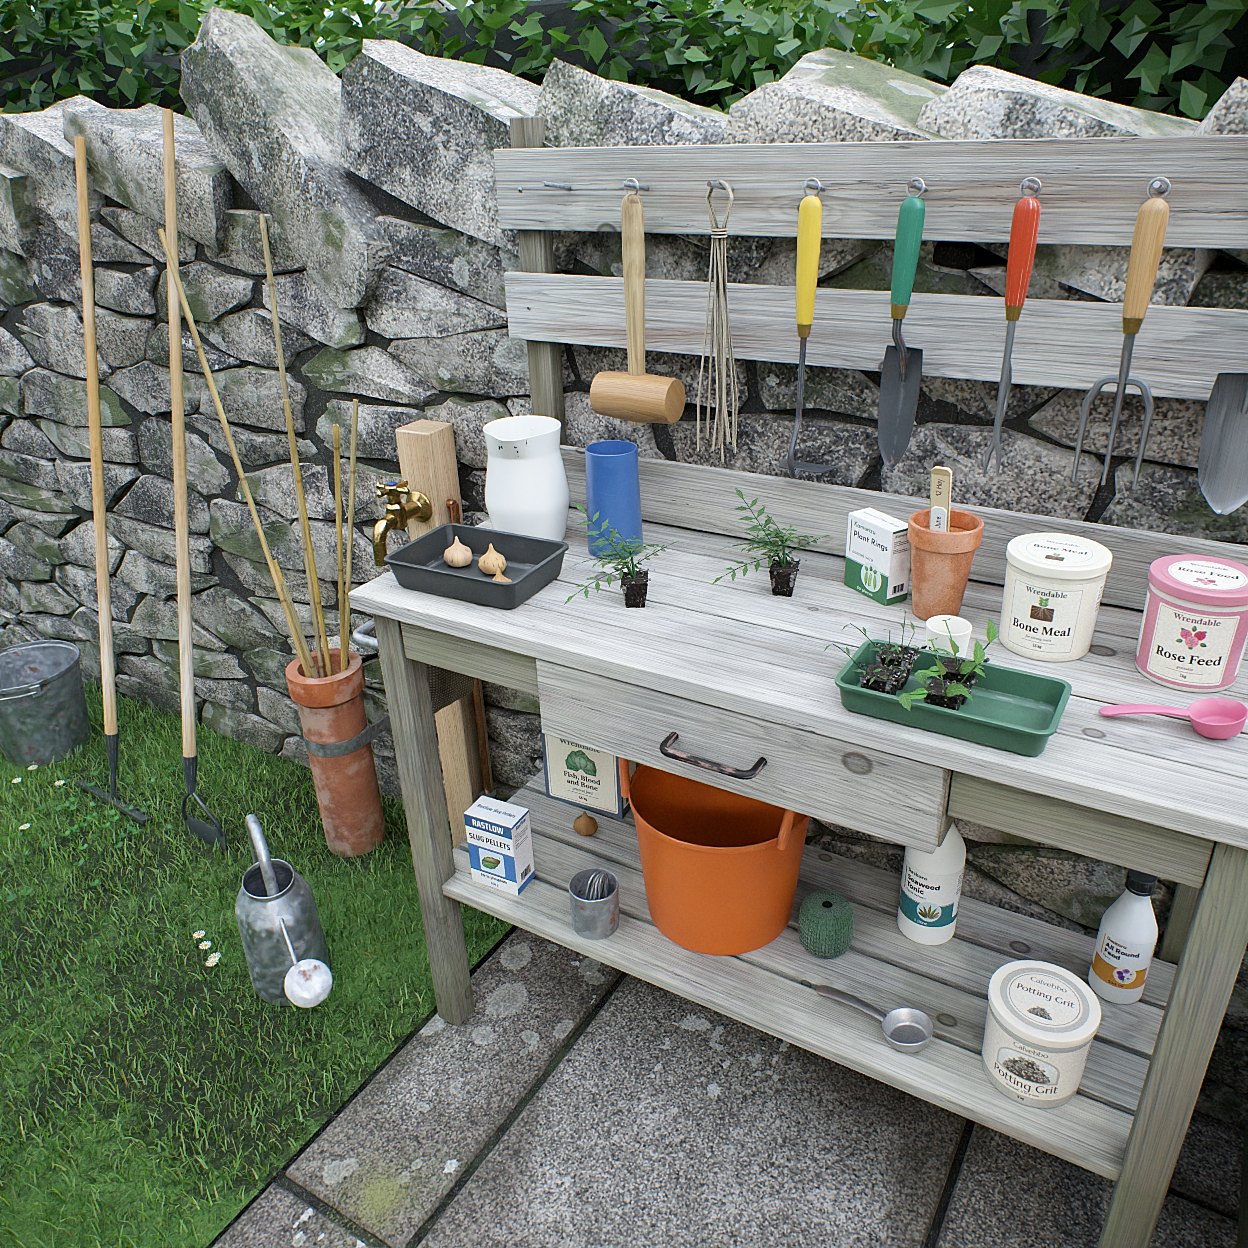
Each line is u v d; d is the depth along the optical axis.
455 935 1.640
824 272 1.304
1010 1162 1.458
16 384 2.401
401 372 1.769
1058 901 1.515
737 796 1.565
